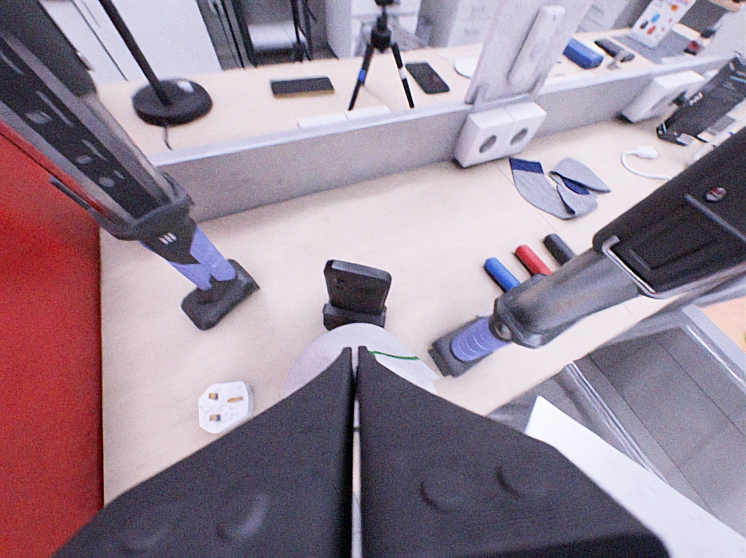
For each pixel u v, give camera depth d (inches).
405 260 16.31
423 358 13.57
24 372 9.00
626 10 93.92
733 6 72.87
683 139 25.40
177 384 11.91
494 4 91.27
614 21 95.83
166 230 8.33
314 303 14.39
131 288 13.76
